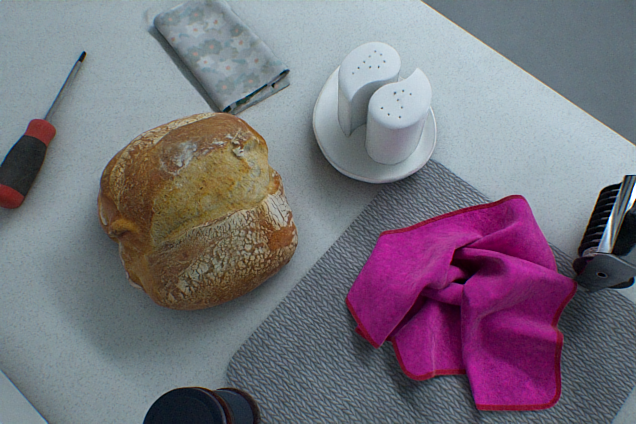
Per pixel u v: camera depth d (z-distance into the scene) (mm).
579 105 1675
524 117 613
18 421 444
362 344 518
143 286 499
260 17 659
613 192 513
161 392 504
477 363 503
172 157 480
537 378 503
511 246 519
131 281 498
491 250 528
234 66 623
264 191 502
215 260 471
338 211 570
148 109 612
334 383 505
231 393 448
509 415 496
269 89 618
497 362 506
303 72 631
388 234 547
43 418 492
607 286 506
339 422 493
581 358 515
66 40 644
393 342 509
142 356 515
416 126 524
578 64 1730
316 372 508
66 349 517
